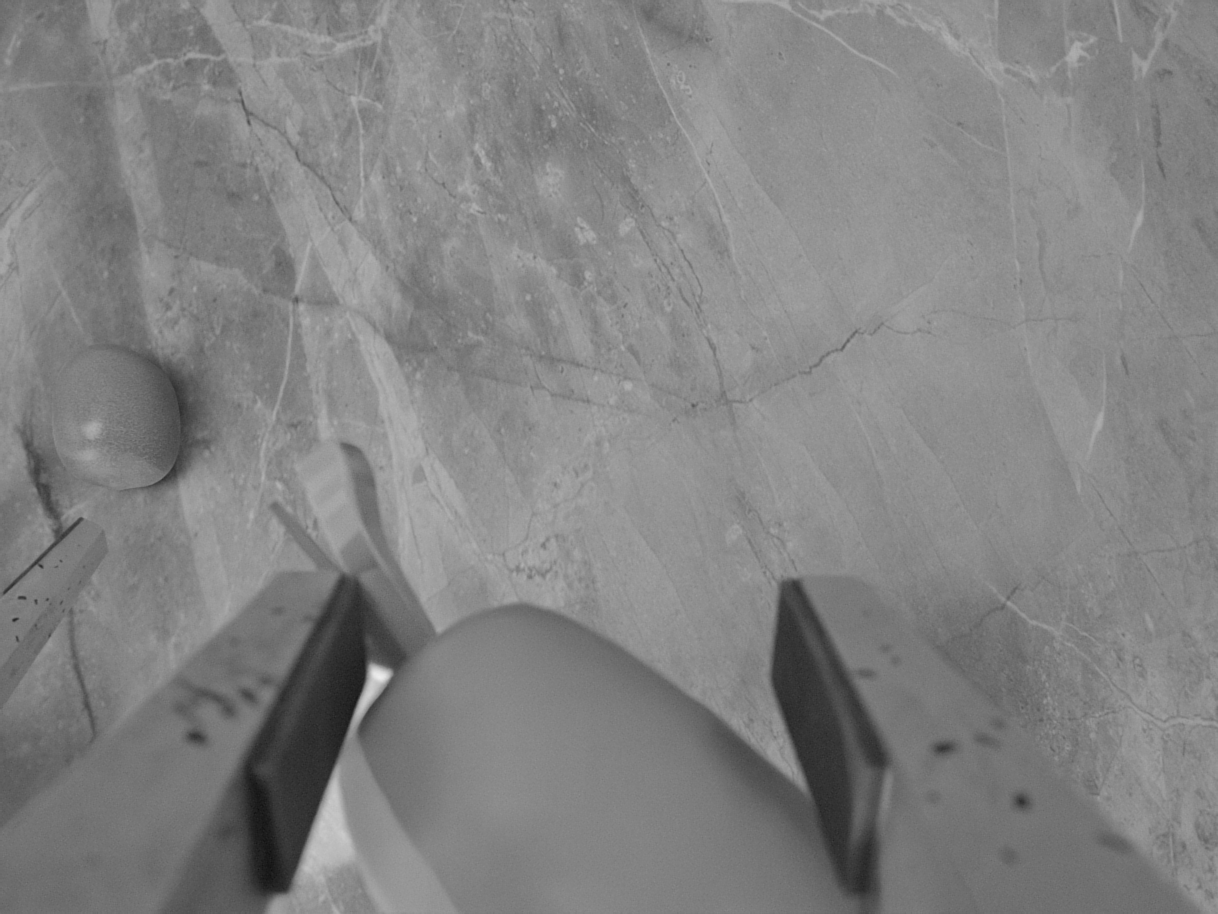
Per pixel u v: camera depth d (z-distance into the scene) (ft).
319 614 0.292
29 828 0.196
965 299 1.202
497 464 1.113
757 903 0.248
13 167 1.151
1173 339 1.212
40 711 1.017
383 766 0.286
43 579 0.857
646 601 1.090
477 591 1.079
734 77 1.249
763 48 1.263
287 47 1.213
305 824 0.255
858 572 1.115
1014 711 1.092
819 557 1.116
